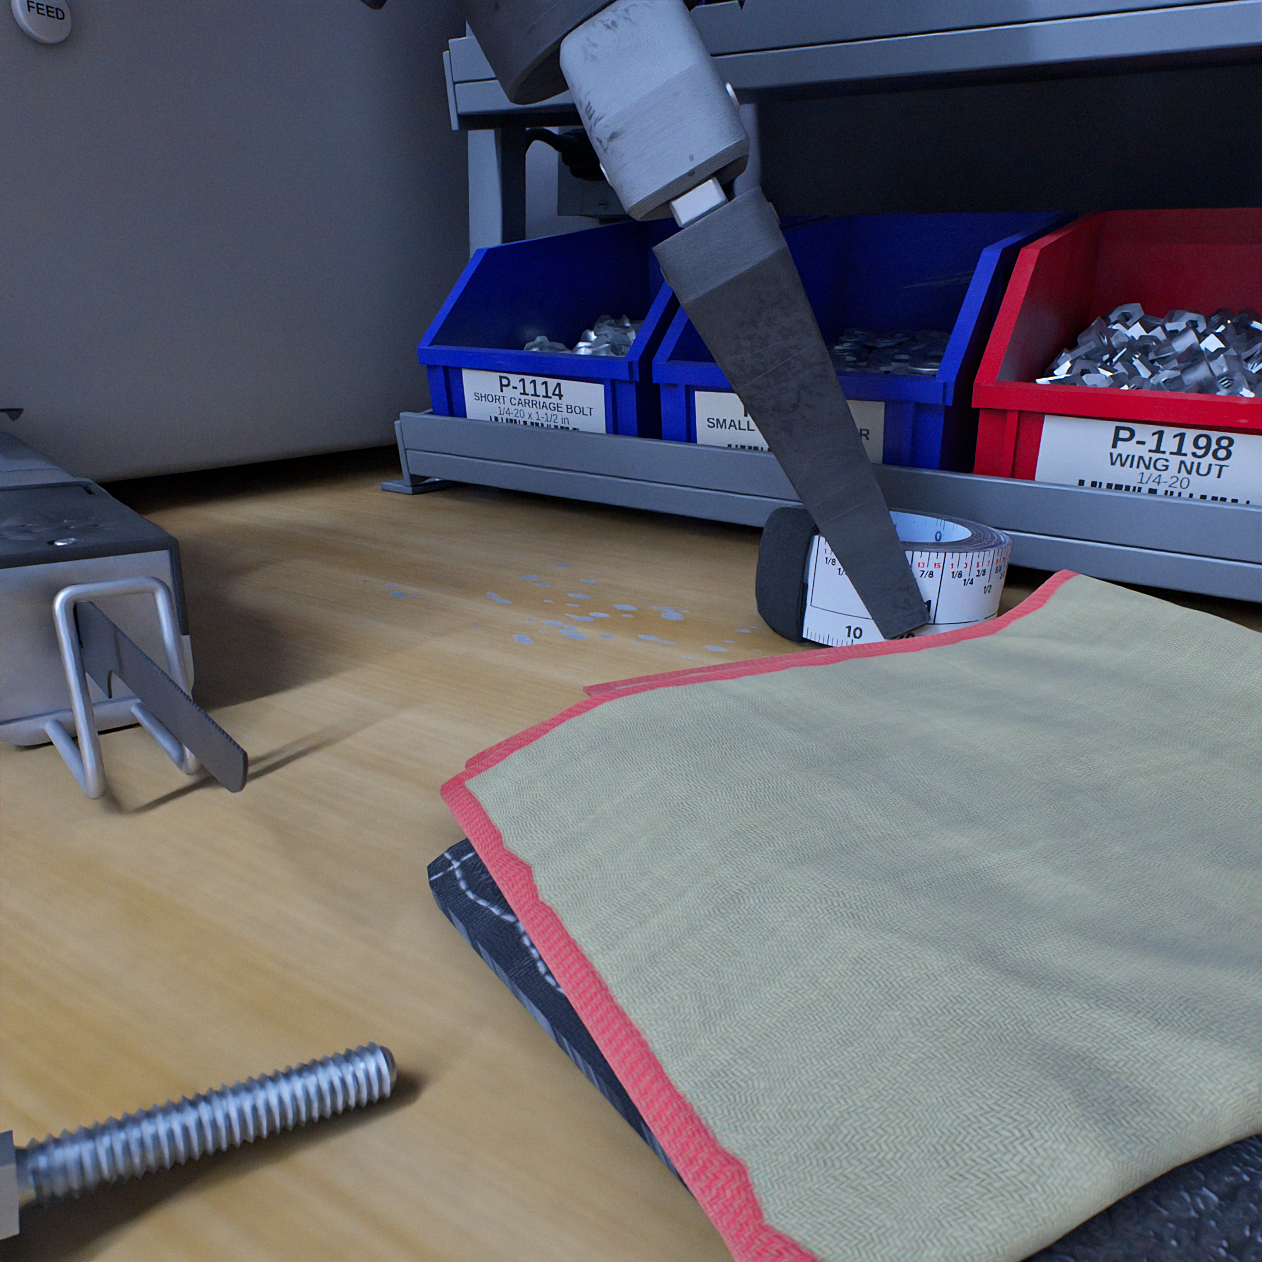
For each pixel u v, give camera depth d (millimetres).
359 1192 96
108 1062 112
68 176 344
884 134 579
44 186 338
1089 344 342
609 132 181
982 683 180
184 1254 90
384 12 445
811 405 208
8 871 147
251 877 148
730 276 187
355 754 189
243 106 395
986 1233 74
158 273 379
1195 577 285
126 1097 107
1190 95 499
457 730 201
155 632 197
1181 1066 84
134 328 375
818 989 101
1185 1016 90
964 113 554
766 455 341
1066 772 145
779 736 154
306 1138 102
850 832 126
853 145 589
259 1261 89
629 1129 105
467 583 307
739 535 387
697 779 140
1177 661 180
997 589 254
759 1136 89
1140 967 99
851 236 483
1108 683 178
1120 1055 86
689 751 148
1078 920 109
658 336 371
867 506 224
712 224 184
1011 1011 93
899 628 239
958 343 312
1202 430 276
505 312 451
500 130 446
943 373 309
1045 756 150
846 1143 85
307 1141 102
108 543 186
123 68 353
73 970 126
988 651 196
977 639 203
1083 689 177
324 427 462
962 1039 91
